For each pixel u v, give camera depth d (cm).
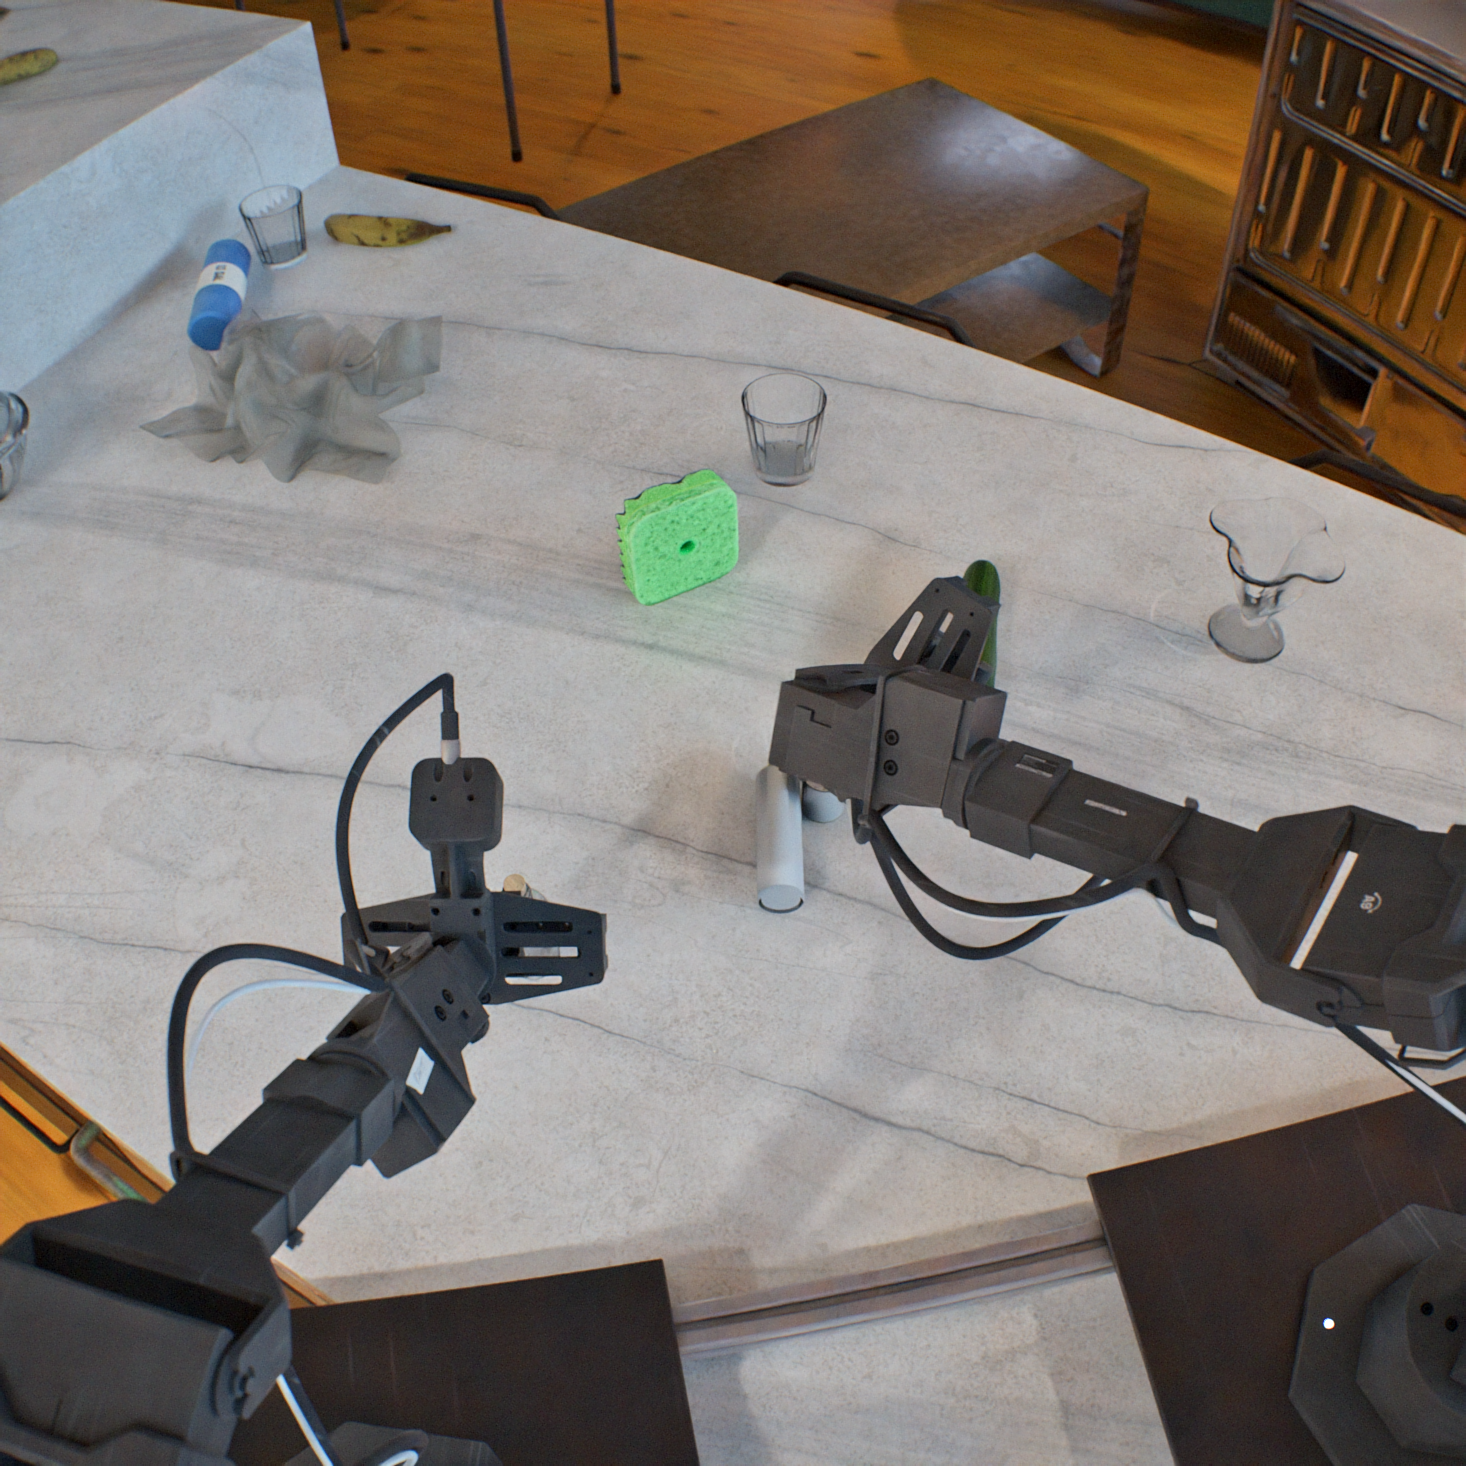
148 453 142.2
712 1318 83.8
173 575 130.1
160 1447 36.8
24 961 103.3
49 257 146.9
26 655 124.2
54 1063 97.8
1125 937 103.2
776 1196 91.5
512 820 111.3
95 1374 38.5
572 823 111.0
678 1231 90.1
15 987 101.8
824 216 244.2
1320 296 250.6
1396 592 125.4
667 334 151.7
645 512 117.8
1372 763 112.8
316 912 106.1
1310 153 234.7
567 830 110.6
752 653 121.8
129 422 145.9
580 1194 91.8
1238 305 269.4
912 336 150.7
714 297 156.1
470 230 167.6
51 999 101.2
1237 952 59.1
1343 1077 95.1
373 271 162.5
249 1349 40.0
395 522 133.6
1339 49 216.2
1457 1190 85.4
